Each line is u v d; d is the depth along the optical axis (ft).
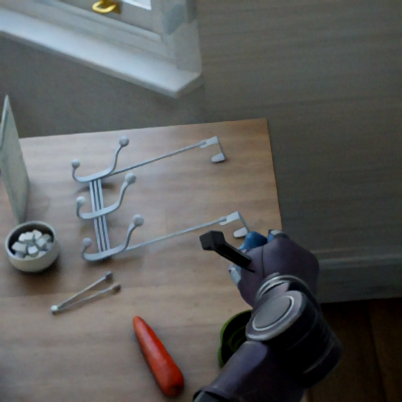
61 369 4.452
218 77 5.793
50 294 4.784
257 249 3.080
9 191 4.811
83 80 6.569
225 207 5.123
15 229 4.883
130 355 4.478
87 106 6.773
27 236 4.806
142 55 5.956
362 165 6.460
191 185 5.266
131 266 4.875
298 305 2.596
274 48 5.637
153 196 5.228
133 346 4.513
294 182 6.563
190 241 4.966
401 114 6.104
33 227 4.939
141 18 5.828
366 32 5.574
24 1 6.317
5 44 6.824
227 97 5.923
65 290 4.795
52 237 4.947
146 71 5.834
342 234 7.032
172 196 5.216
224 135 5.543
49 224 5.137
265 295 2.836
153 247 4.957
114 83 6.379
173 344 4.503
